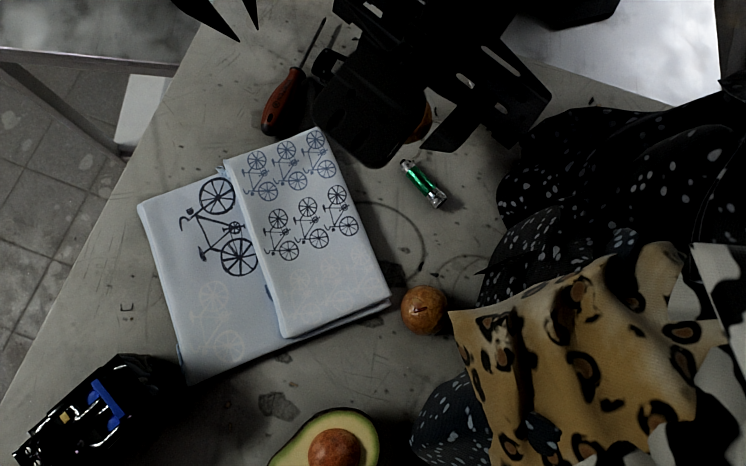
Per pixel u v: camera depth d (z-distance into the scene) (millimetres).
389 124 232
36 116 1340
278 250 434
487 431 324
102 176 1300
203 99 485
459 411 346
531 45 691
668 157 301
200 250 437
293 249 435
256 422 411
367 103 232
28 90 799
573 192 381
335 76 233
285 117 461
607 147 358
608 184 358
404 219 458
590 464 256
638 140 343
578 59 686
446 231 456
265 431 409
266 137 476
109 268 441
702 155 274
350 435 371
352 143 233
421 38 252
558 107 490
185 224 443
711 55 692
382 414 415
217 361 411
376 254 449
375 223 456
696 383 251
